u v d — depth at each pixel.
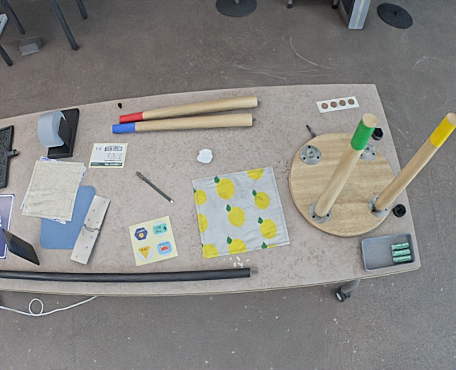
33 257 0.880
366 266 0.871
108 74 2.092
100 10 2.374
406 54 2.094
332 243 0.904
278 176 0.986
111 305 1.544
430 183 1.724
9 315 1.514
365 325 1.462
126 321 1.513
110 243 0.926
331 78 2.012
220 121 1.028
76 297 1.559
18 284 0.879
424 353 1.378
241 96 1.098
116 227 0.943
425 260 1.562
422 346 1.393
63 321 1.510
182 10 2.304
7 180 1.016
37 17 2.426
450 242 1.588
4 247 0.923
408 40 2.151
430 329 1.422
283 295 1.542
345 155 0.630
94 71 2.112
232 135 1.043
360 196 0.929
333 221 0.905
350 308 1.499
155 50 2.152
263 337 1.470
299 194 0.939
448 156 1.784
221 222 0.939
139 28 2.250
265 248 0.908
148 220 0.949
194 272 0.867
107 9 2.371
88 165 1.023
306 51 2.103
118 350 1.457
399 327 1.443
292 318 1.498
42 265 0.903
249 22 2.223
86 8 2.403
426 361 1.362
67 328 1.496
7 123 1.109
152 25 2.254
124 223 0.947
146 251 0.913
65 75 2.118
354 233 0.890
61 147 1.028
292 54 2.094
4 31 2.399
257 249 0.906
